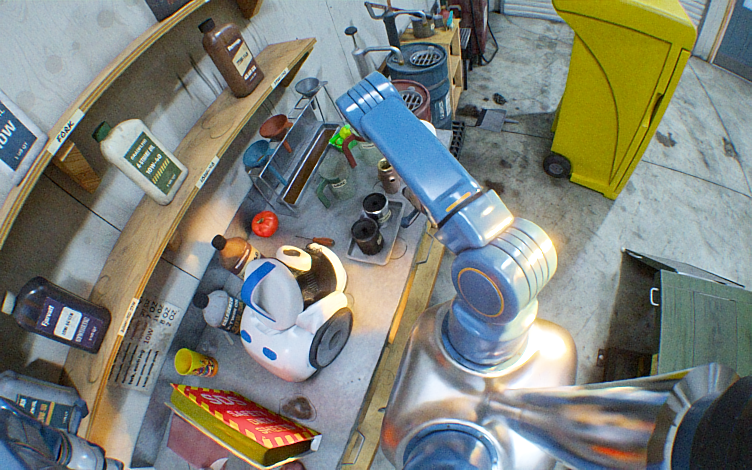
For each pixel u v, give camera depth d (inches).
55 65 13.15
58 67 13.48
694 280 33.58
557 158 68.14
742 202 51.90
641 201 63.89
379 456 52.01
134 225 23.02
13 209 9.38
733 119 65.28
